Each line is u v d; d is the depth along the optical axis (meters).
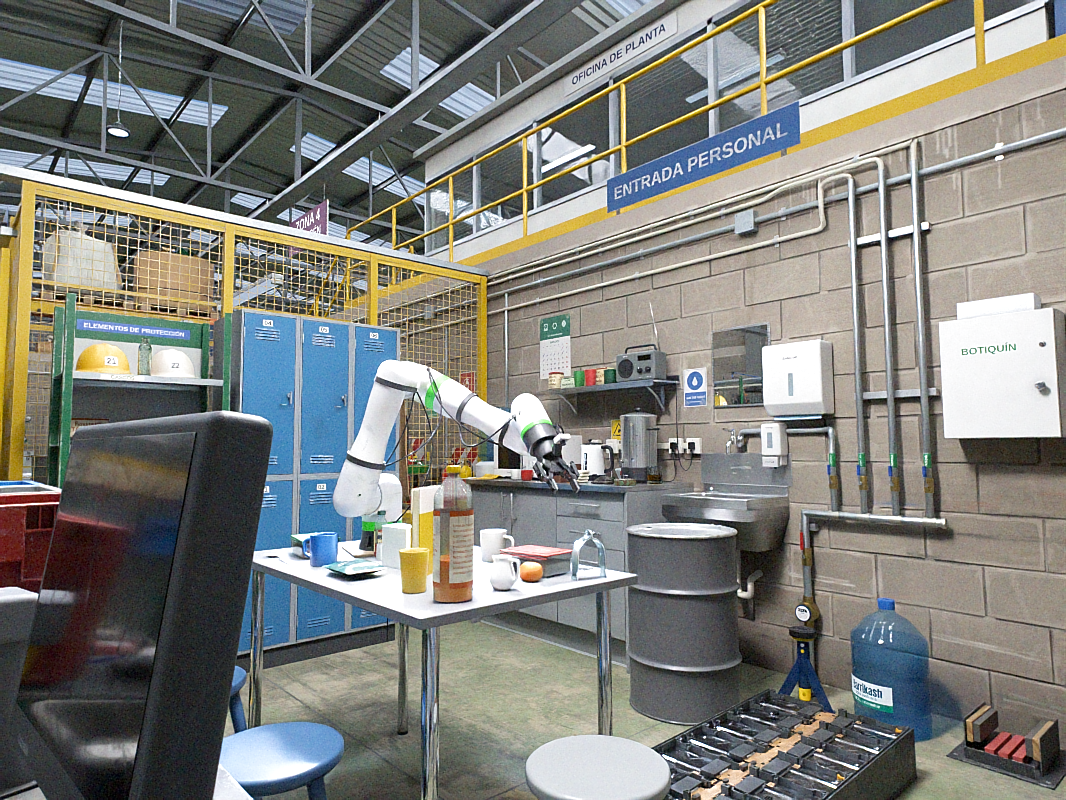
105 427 0.570
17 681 0.673
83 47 10.373
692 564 2.695
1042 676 2.516
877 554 2.967
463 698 2.951
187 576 0.391
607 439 4.180
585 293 4.380
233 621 0.405
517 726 2.652
